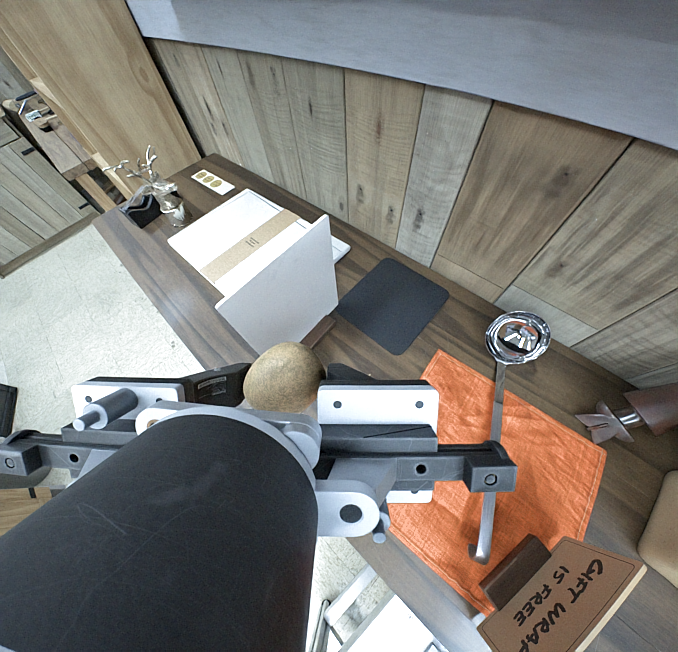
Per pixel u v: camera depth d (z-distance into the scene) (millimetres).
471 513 301
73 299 1737
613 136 218
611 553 217
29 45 482
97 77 589
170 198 586
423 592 268
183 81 665
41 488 1005
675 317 274
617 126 201
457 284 480
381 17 262
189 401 93
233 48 462
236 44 425
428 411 85
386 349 419
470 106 280
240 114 593
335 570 923
